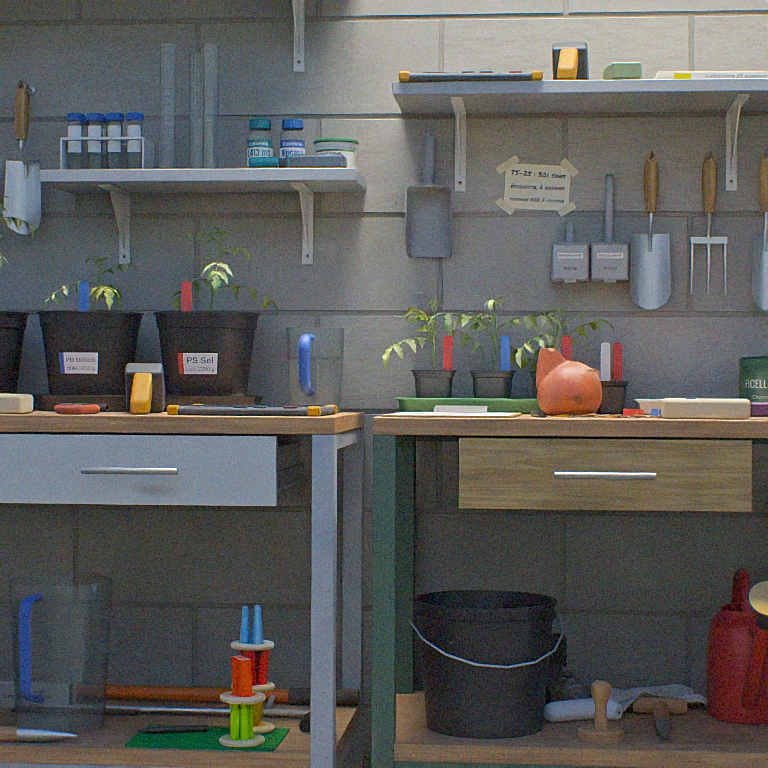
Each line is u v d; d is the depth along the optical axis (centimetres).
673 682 328.0
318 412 283.4
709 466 277.0
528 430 279.3
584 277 323.4
